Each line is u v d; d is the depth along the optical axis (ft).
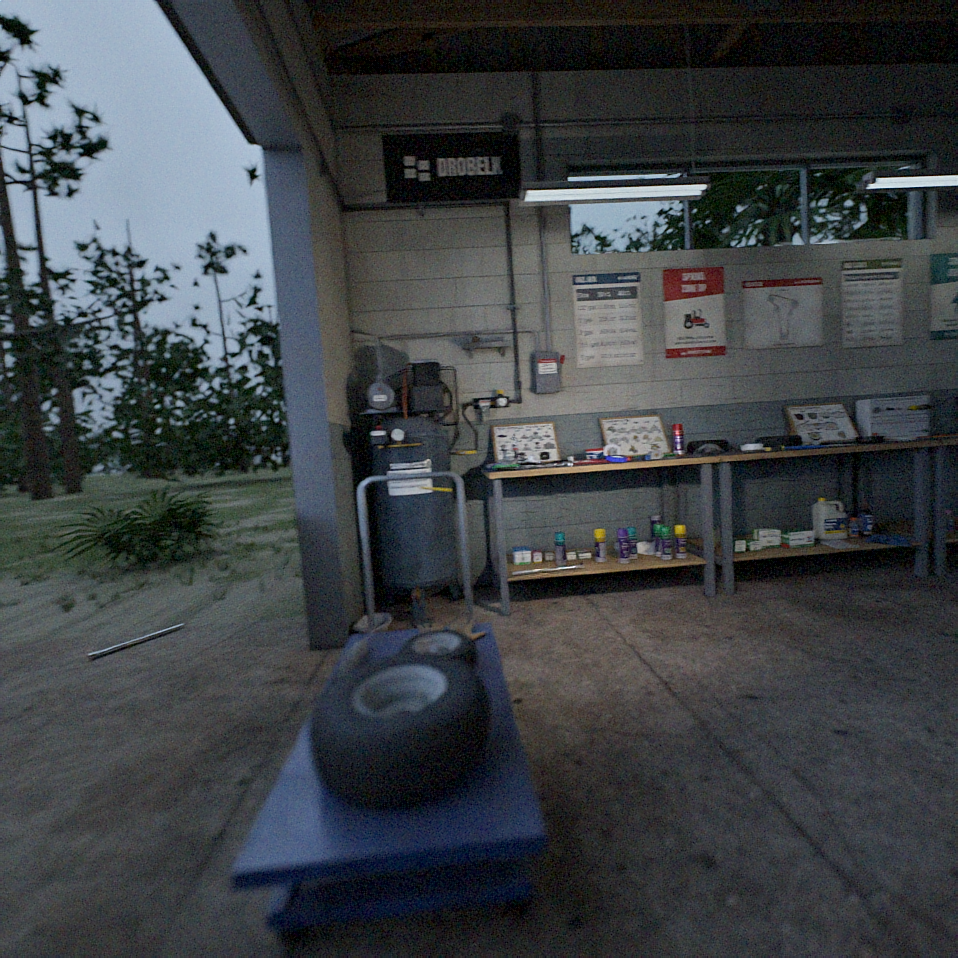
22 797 4.843
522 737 5.254
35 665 8.172
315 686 6.739
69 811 4.597
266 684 6.906
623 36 10.999
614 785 4.439
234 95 6.294
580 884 3.480
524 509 10.918
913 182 9.867
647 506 11.110
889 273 11.106
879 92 10.815
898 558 10.862
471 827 2.983
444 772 3.173
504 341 10.111
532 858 3.724
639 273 10.713
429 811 3.138
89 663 8.099
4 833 4.371
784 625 7.690
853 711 5.310
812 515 10.421
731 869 3.516
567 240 10.574
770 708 5.473
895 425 10.937
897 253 11.105
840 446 9.139
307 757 3.787
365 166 10.182
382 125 10.149
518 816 3.044
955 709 5.220
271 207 7.477
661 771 4.580
